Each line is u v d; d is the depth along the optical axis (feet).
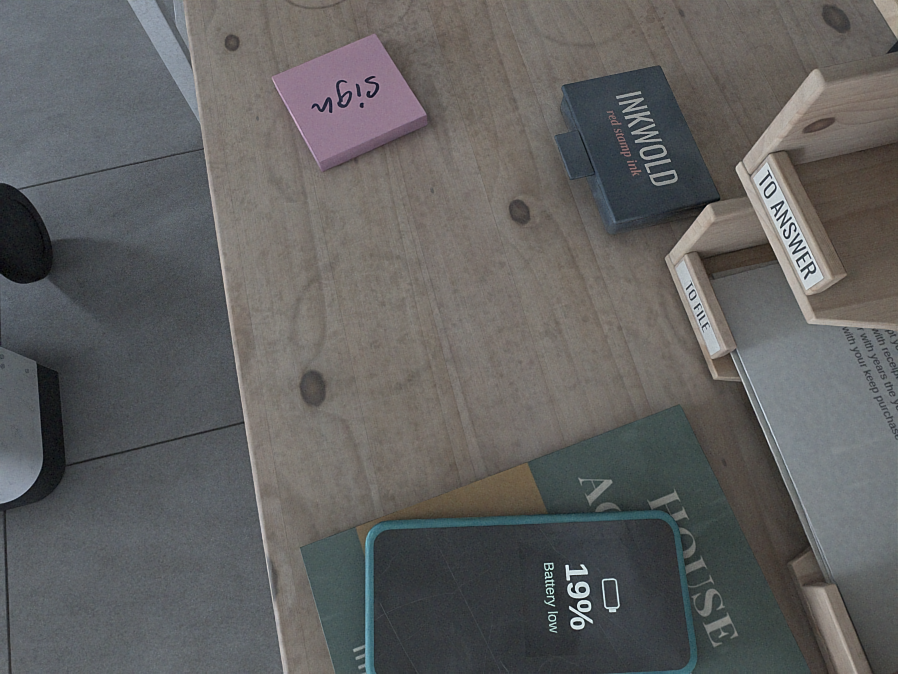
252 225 1.211
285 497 1.046
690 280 1.087
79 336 3.709
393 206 1.223
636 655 0.887
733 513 0.984
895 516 0.981
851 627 0.894
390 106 1.259
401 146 1.267
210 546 3.324
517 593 0.915
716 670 0.912
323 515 1.037
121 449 3.492
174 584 3.263
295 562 1.013
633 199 1.149
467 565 0.928
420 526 0.947
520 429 1.081
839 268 0.746
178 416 3.551
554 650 0.890
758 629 0.930
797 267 0.797
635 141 1.189
